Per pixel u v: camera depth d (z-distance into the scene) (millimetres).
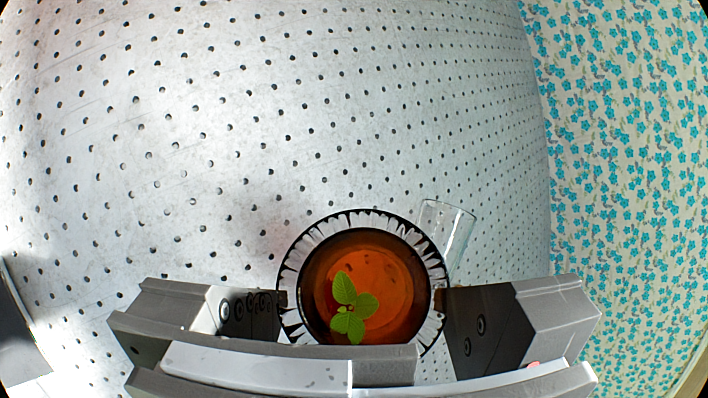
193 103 230
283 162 283
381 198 352
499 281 541
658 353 398
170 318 66
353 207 332
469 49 425
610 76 418
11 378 90
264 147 276
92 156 183
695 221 308
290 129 283
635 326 478
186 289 75
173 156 226
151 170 216
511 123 510
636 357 468
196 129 235
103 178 191
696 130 268
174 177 228
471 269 475
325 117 302
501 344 77
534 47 543
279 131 278
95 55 168
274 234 285
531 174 577
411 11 352
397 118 354
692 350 292
